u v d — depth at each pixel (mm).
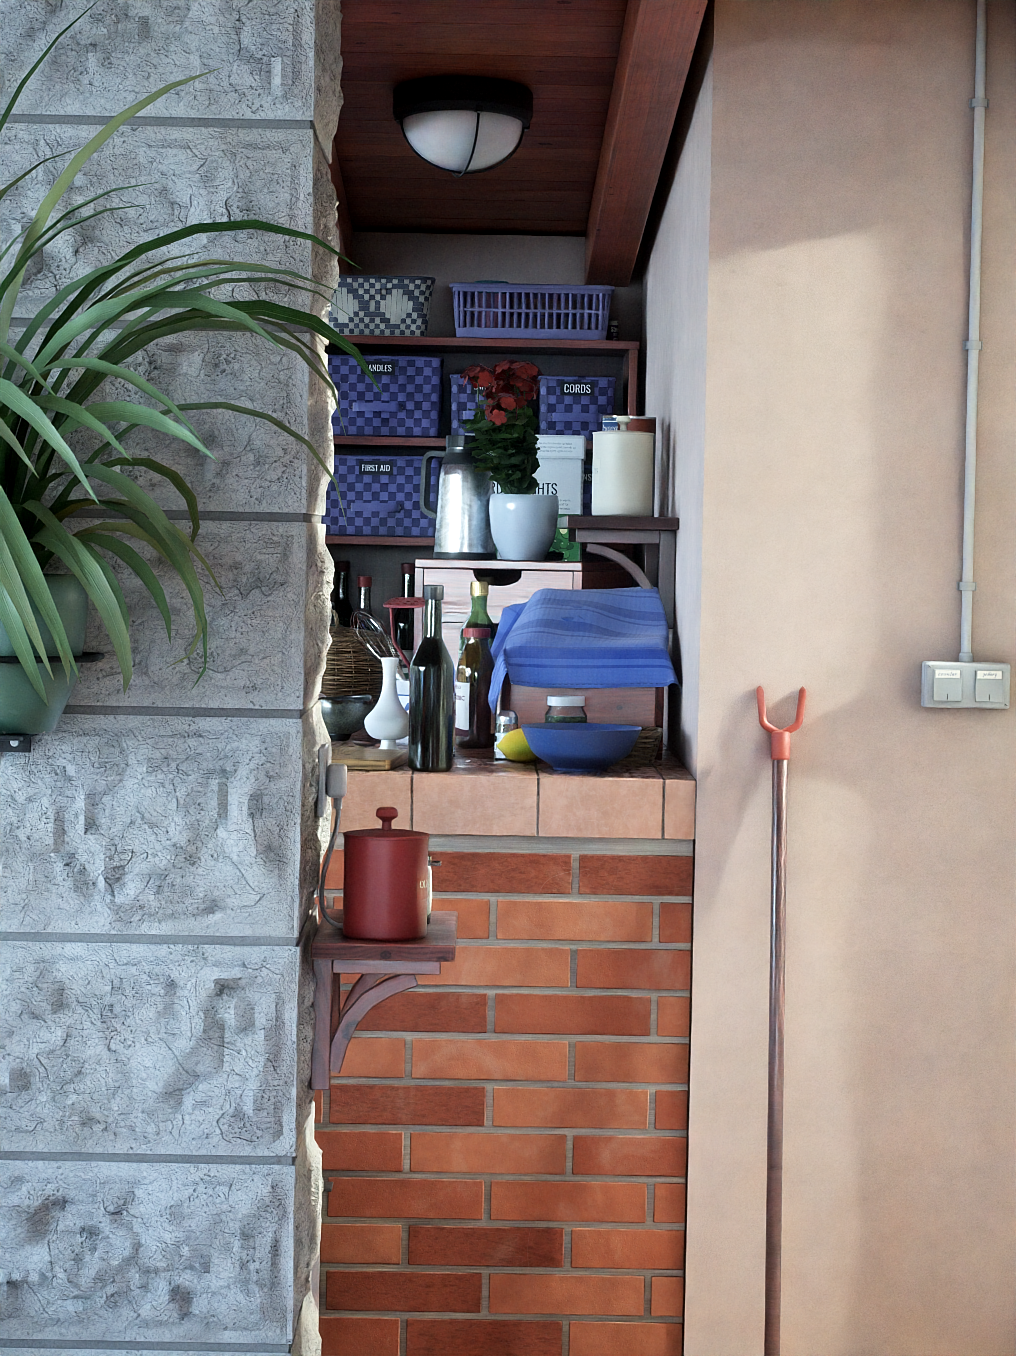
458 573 6400
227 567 3839
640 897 5317
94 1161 3875
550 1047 5322
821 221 5266
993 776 5304
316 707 4184
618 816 5302
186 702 3850
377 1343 5341
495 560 6375
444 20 5578
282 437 3833
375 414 7269
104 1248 3870
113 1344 3884
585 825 5303
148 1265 3871
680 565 5858
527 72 5951
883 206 5266
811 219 5266
